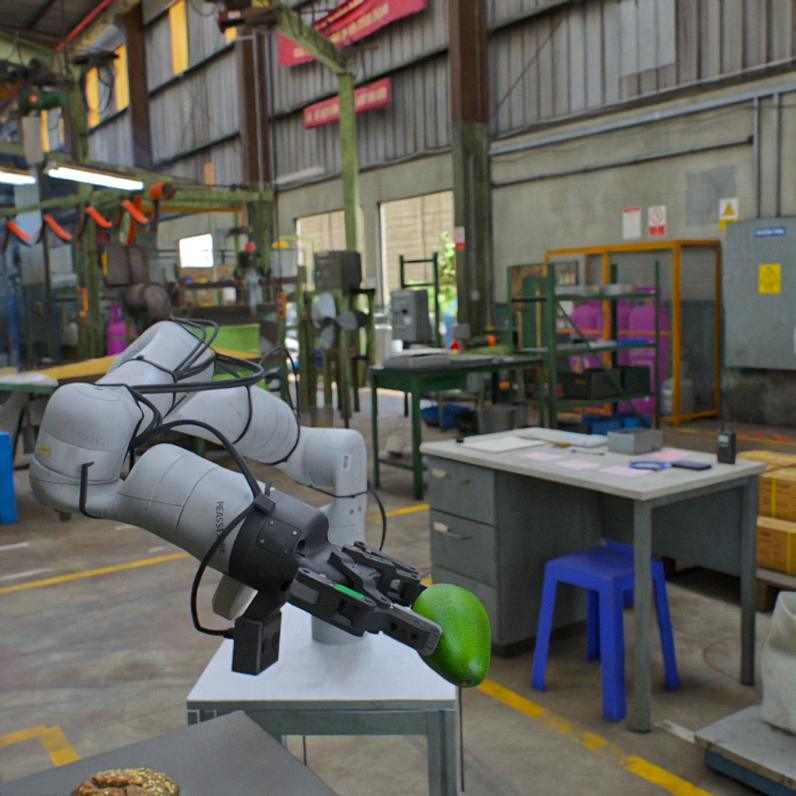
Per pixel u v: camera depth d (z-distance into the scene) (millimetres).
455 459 3378
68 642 3593
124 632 3684
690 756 2561
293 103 15369
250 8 8808
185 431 1093
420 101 12404
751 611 2965
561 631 3436
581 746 2642
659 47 9052
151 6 19914
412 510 5565
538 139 10307
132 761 957
